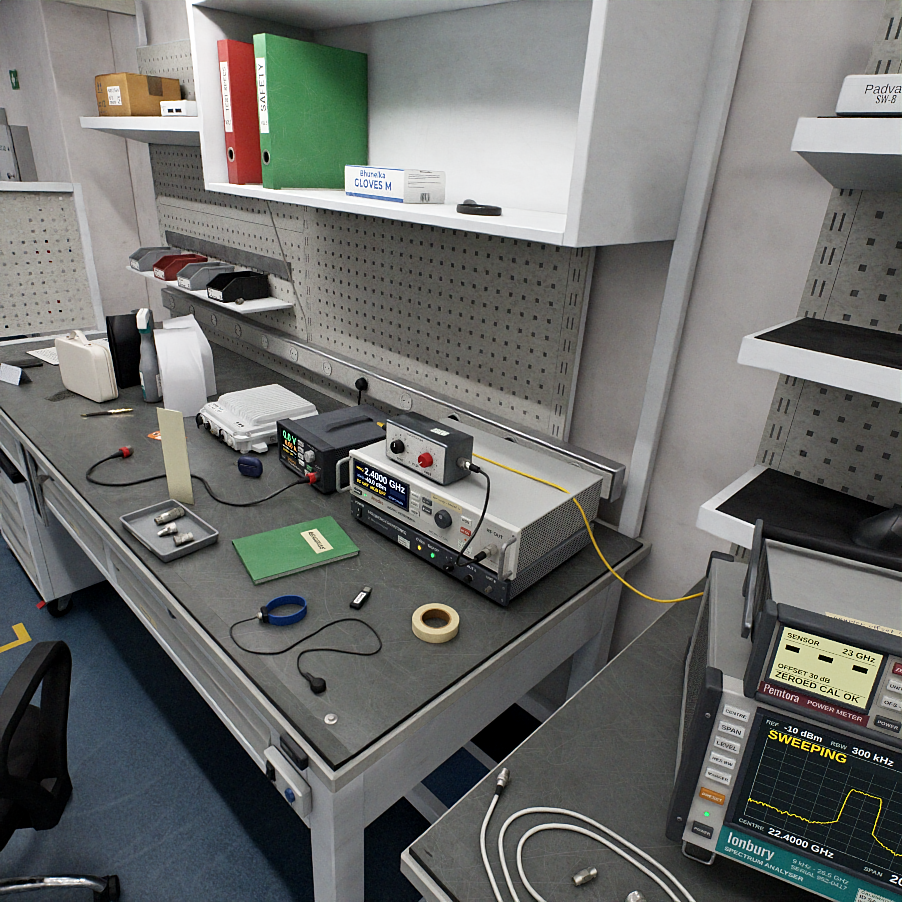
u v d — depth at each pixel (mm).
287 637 1030
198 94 1549
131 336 1981
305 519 1364
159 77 2118
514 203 1385
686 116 1028
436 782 1552
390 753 951
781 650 594
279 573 1166
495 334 1499
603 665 1497
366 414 1643
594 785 814
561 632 1264
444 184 1373
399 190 1313
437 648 1027
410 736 977
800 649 587
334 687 939
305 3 1391
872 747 581
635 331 1308
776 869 641
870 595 668
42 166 2918
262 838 1578
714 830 659
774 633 594
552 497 1164
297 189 1546
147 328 1866
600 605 1367
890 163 757
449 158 1480
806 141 758
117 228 2883
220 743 1823
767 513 969
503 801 787
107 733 1831
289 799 913
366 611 1100
